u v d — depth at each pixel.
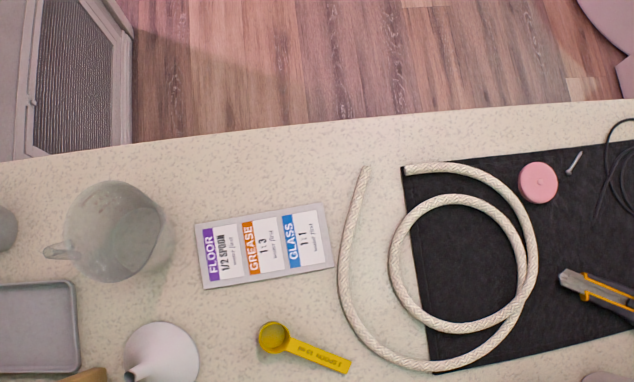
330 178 0.560
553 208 0.548
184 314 0.533
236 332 0.529
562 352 0.520
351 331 0.529
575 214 0.546
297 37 1.567
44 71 0.961
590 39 1.571
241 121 1.515
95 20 1.261
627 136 0.569
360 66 1.547
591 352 0.519
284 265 0.538
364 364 0.522
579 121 0.572
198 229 0.546
